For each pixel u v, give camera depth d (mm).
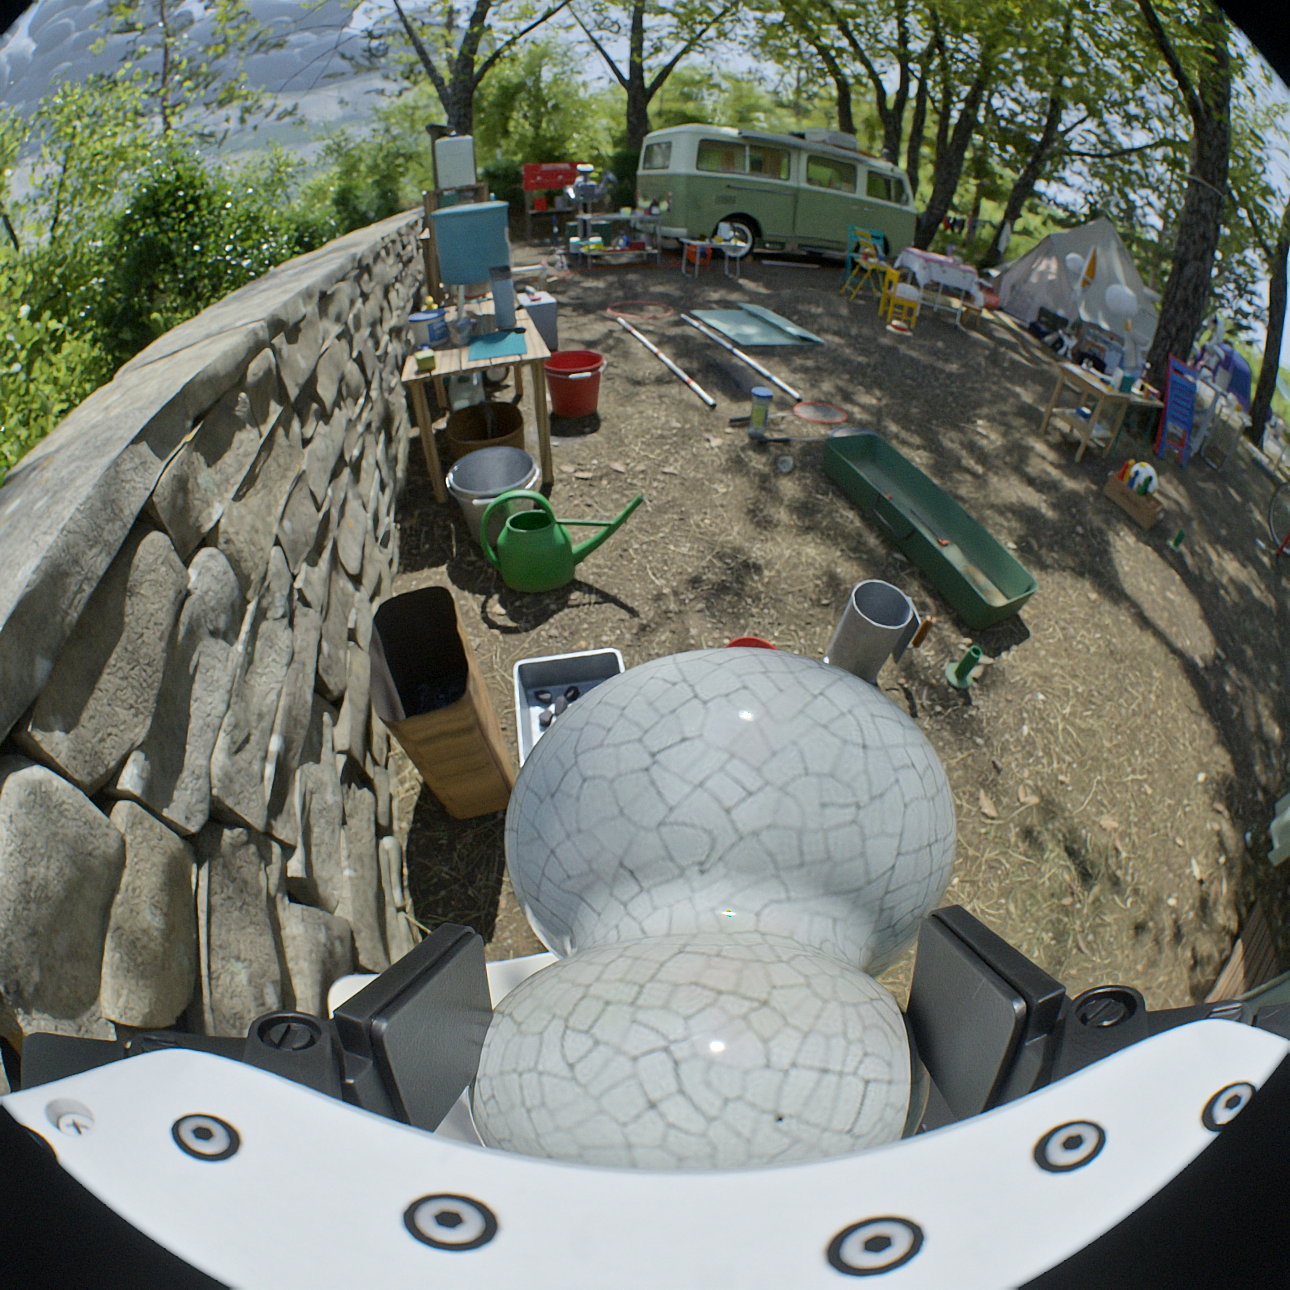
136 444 348
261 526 642
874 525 1724
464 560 1577
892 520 1615
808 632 1364
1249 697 943
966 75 3485
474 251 1675
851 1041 52
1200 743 891
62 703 212
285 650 653
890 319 4000
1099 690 1132
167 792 318
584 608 1430
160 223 1172
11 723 149
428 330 1621
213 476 534
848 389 2672
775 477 1938
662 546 1629
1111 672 1167
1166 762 890
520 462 1622
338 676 862
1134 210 6410
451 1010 61
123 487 319
